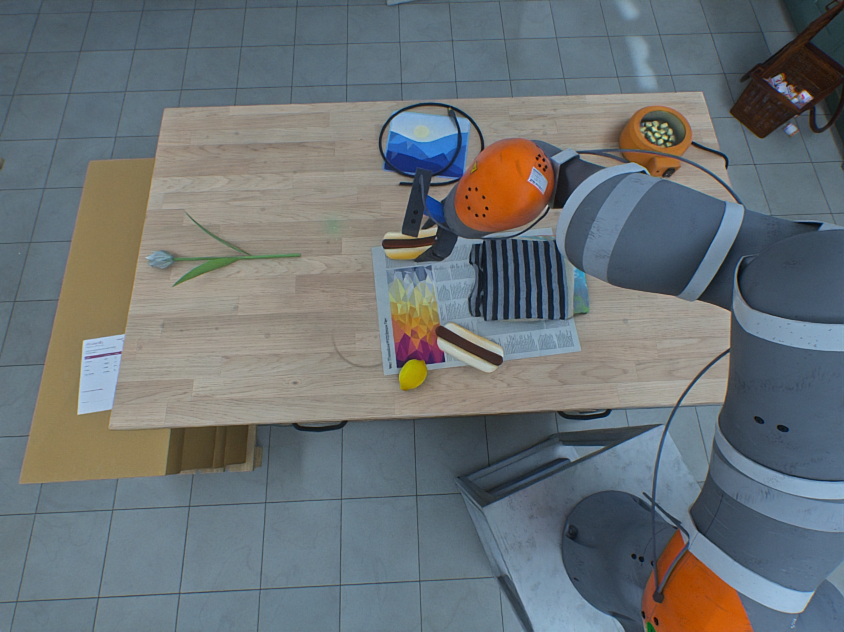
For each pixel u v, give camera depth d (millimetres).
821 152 2080
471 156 987
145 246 912
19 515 1570
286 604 1488
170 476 1613
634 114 956
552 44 2284
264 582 1508
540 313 826
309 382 825
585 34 2307
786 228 419
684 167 980
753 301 356
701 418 1689
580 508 858
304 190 956
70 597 1491
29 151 2058
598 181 481
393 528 1563
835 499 378
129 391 818
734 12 2362
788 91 2076
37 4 2353
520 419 1684
